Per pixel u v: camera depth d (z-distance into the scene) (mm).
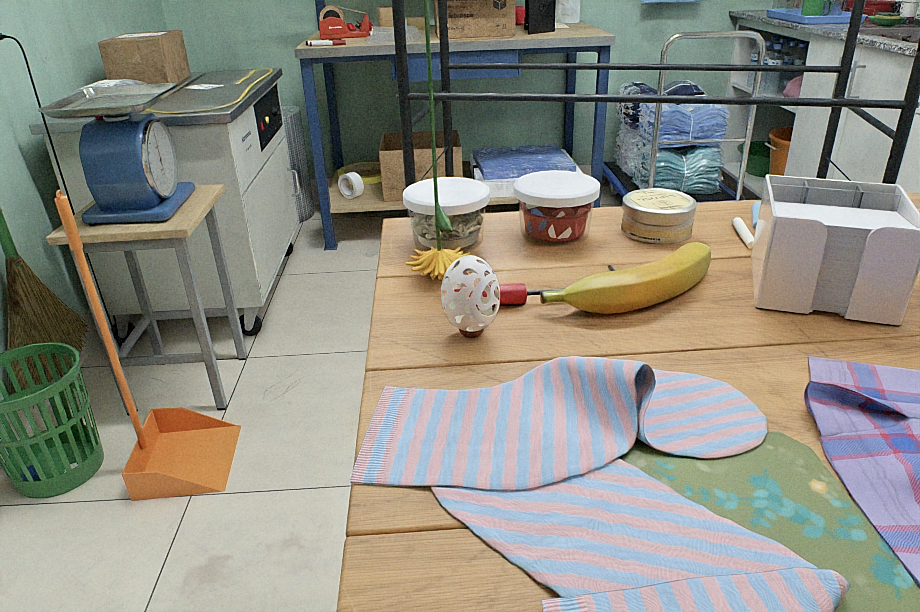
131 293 2048
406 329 516
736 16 2966
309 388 1921
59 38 2037
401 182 2750
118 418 1820
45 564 1377
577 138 3287
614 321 517
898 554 307
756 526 325
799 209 533
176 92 2093
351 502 356
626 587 294
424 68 2474
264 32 2961
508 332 507
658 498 341
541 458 370
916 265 469
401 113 1687
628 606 283
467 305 513
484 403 426
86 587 1324
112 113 1452
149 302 1964
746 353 471
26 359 1680
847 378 432
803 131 2536
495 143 3274
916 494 338
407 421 412
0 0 1746
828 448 373
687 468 363
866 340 480
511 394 433
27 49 1864
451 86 3129
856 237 480
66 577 1346
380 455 385
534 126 3245
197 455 1669
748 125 2566
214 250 1880
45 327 1772
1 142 1731
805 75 2494
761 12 2928
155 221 1598
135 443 1593
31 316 1714
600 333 501
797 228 486
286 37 2977
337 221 3100
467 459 376
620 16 3024
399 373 463
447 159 2220
